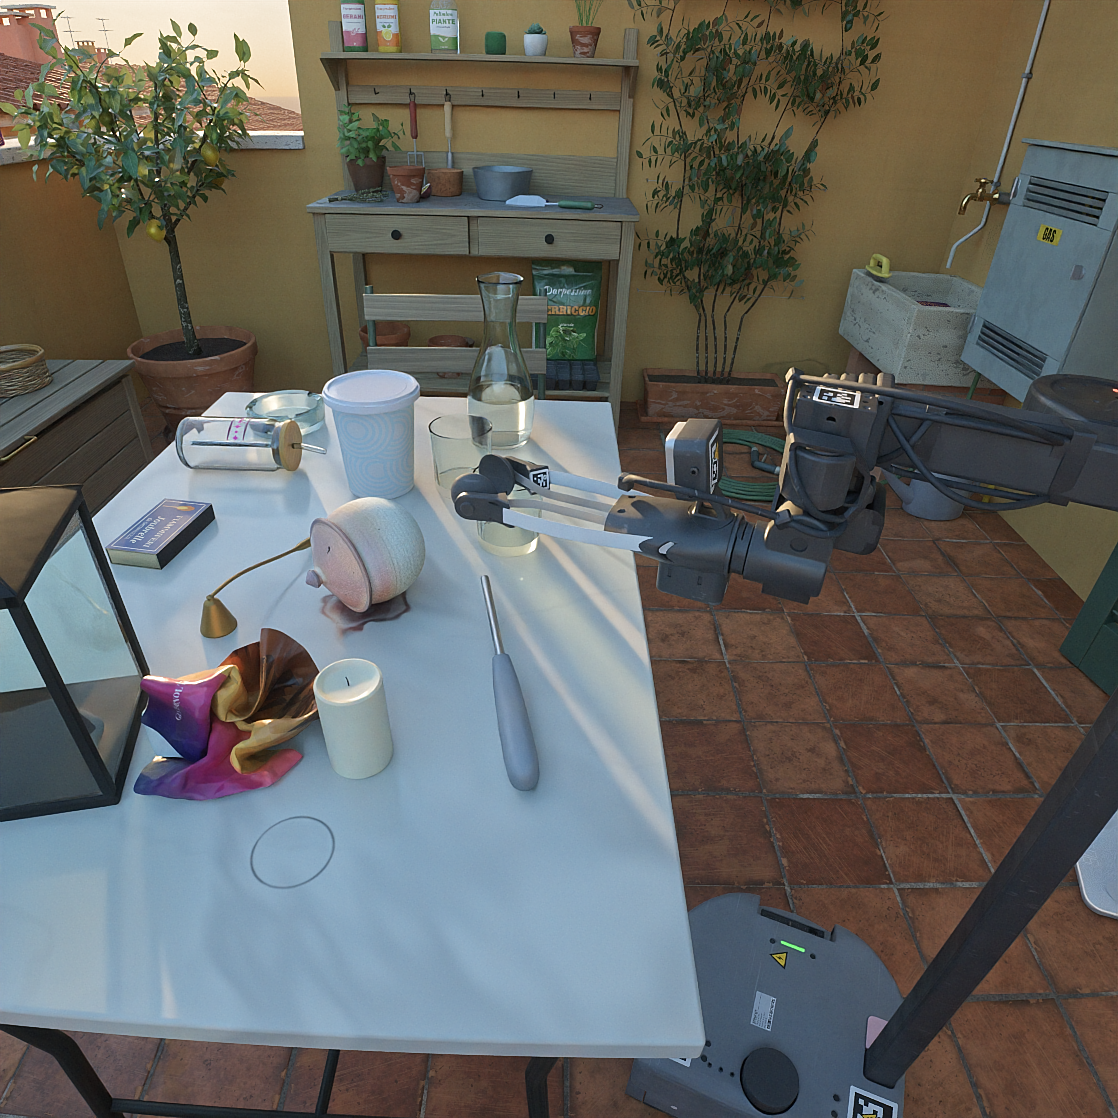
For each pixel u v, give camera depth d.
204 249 2.859
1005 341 2.016
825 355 3.097
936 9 2.379
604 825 0.526
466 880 0.485
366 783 0.550
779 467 2.640
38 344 2.408
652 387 2.951
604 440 1.098
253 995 0.415
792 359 3.109
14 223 2.252
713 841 1.348
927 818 1.400
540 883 0.485
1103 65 1.946
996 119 2.479
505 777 0.560
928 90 2.522
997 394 2.429
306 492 0.932
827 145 2.635
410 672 0.656
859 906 1.240
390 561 0.682
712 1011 0.943
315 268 2.905
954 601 2.022
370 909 0.464
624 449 2.802
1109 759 0.521
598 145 2.648
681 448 0.477
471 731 0.599
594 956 0.444
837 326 3.025
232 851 0.495
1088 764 0.537
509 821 0.526
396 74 2.518
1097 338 1.743
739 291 2.903
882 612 1.969
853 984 0.975
